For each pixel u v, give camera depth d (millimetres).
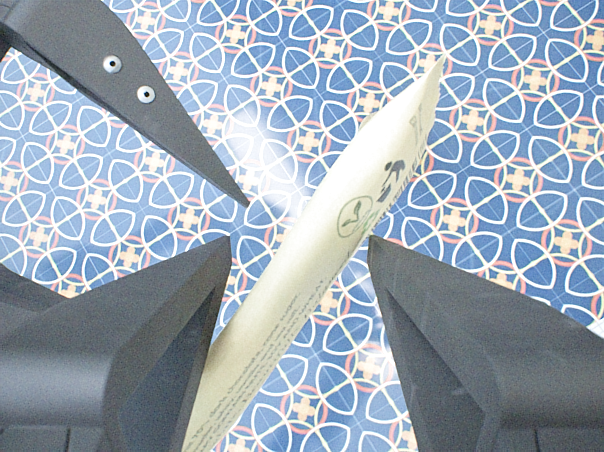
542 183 384
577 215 377
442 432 101
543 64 397
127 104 129
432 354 115
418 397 107
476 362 76
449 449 99
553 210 380
